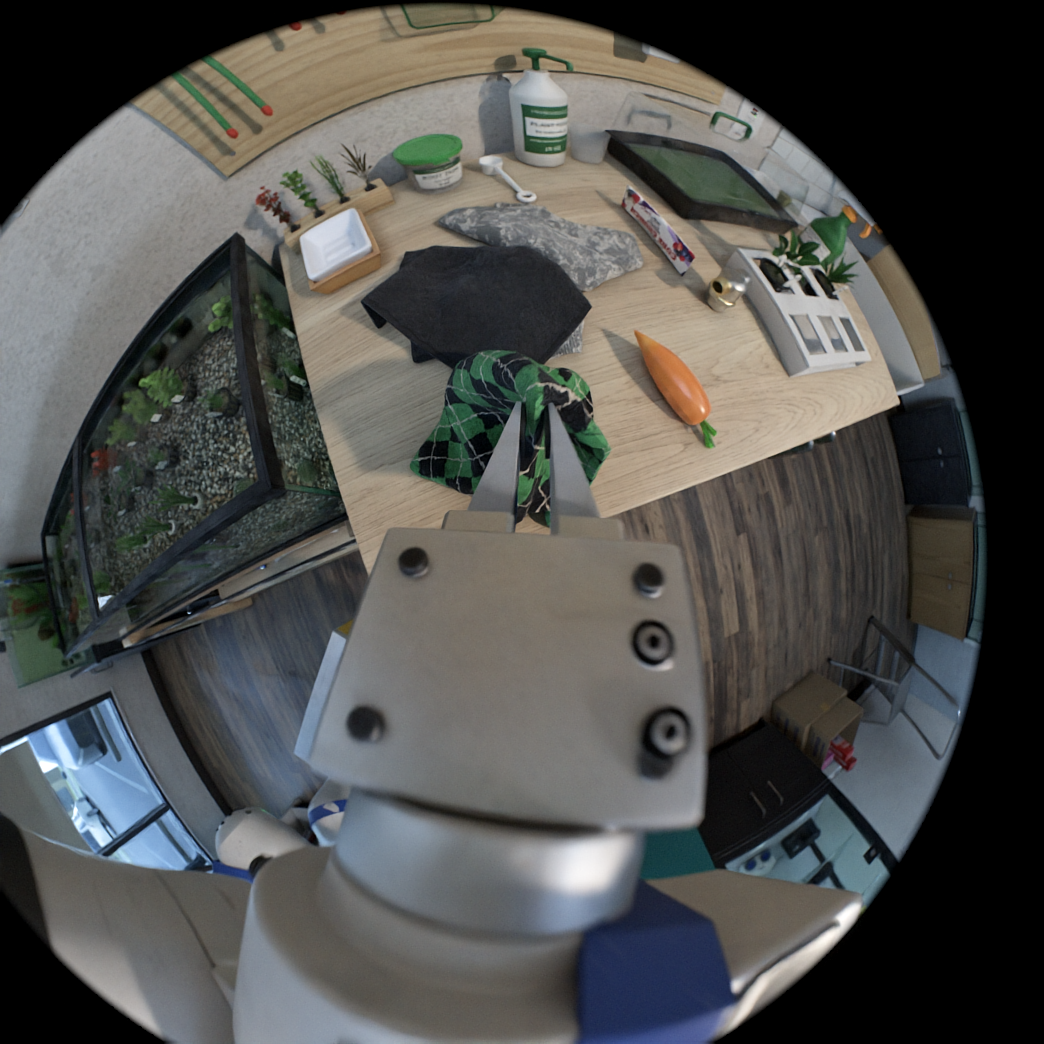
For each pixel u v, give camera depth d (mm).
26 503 415
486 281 247
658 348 220
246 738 1638
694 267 215
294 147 162
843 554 785
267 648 1492
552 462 102
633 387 265
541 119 133
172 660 1741
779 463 875
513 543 62
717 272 206
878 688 523
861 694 667
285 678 1488
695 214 177
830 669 835
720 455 250
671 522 1044
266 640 1487
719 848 548
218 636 1576
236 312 254
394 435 323
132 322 303
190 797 1577
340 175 244
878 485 621
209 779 1824
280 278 380
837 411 181
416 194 276
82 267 126
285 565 1259
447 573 61
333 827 346
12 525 407
